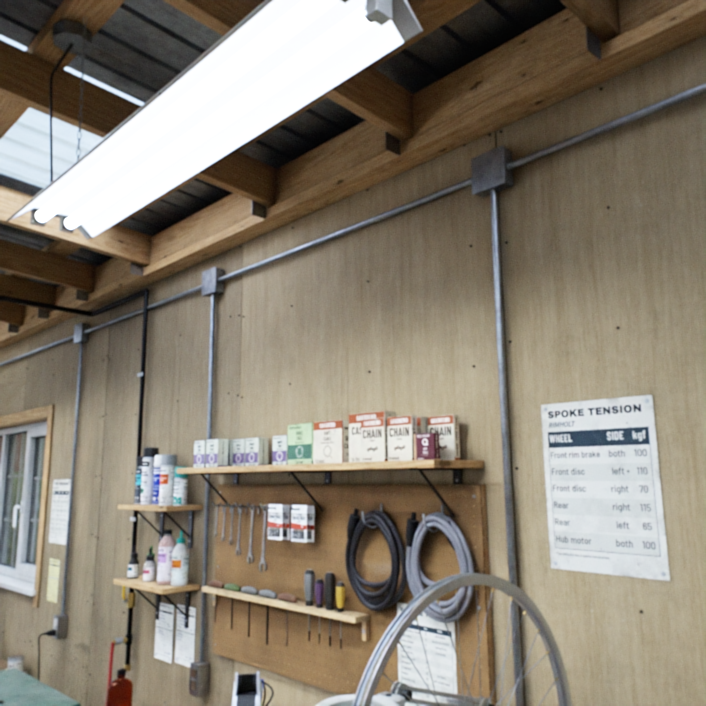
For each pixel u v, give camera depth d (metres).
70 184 1.656
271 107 1.272
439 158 2.039
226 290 2.829
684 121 1.520
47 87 1.994
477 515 1.764
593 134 1.648
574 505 1.599
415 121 2.019
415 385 2.004
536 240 1.759
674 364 1.473
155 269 3.120
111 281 3.490
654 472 1.476
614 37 1.582
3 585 4.224
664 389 1.482
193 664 2.591
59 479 3.887
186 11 1.571
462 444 1.855
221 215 2.771
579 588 1.571
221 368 2.789
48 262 3.506
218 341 2.829
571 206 1.697
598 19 1.530
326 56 1.142
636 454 1.508
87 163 1.532
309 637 2.122
